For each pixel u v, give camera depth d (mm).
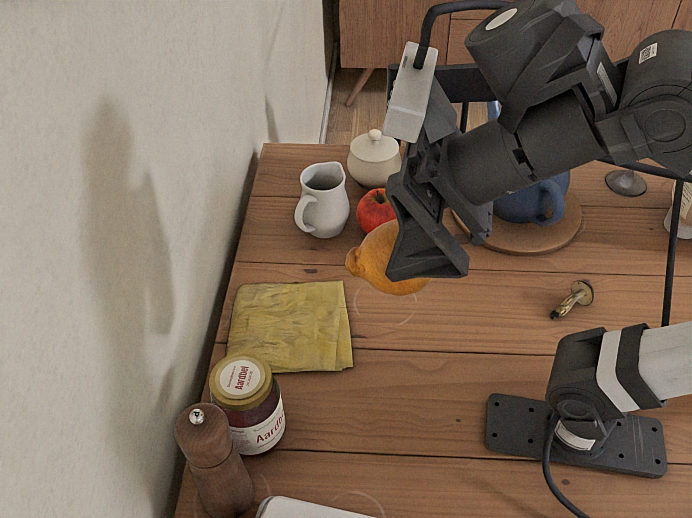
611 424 640
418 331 810
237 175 974
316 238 927
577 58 387
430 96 432
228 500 613
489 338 801
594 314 824
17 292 382
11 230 374
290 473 682
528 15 381
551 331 807
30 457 401
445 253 476
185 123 706
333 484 673
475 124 2388
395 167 963
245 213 1042
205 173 795
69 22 432
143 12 567
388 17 2144
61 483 443
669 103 360
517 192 860
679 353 526
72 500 460
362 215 895
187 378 746
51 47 410
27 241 392
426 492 666
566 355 619
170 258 672
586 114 413
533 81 392
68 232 445
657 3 2041
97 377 500
